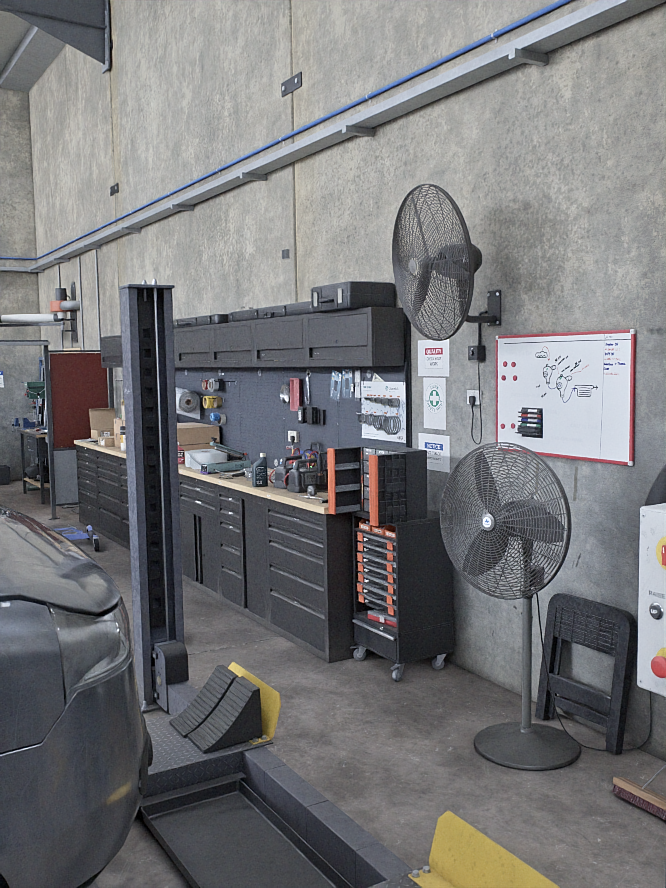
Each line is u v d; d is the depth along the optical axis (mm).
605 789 3613
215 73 7442
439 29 4858
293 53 6275
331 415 6083
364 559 5070
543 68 4208
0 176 13180
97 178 10551
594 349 4028
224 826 3303
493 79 4511
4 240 13276
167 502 4657
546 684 4295
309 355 5808
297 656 5304
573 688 4144
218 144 7483
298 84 6222
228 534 6326
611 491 4014
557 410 4254
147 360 4494
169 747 3678
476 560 3886
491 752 3914
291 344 6013
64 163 11800
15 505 11220
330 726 4282
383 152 5395
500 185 4517
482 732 4127
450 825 2738
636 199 3790
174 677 4424
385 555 4893
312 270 6241
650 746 3916
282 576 5622
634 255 3818
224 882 2948
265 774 3467
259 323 6417
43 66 12177
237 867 3034
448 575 4956
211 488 6545
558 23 3870
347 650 5231
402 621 4816
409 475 4781
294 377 6513
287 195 6487
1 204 13217
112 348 9565
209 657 5314
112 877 3055
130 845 3256
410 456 4775
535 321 4363
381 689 4750
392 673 4851
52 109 12159
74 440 9861
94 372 10295
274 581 5727
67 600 1867
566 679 4194
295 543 5437
